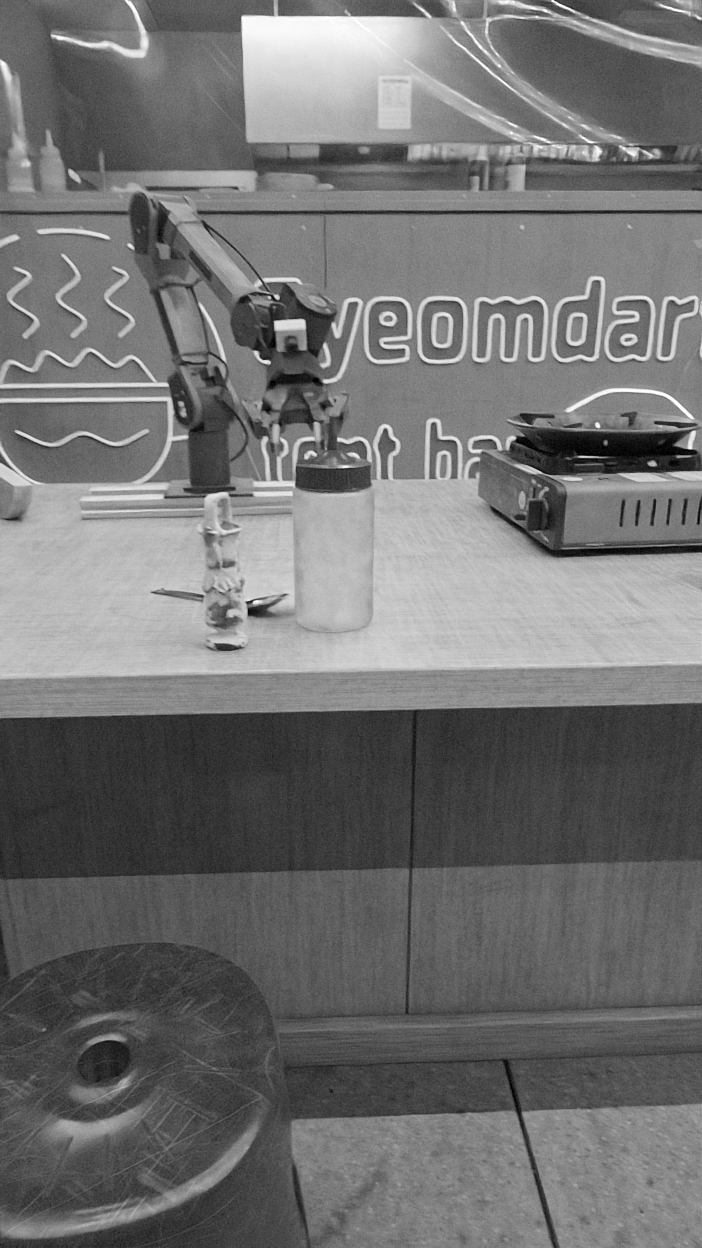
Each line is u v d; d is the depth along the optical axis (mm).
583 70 3843
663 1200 1024
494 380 2178
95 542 1122
